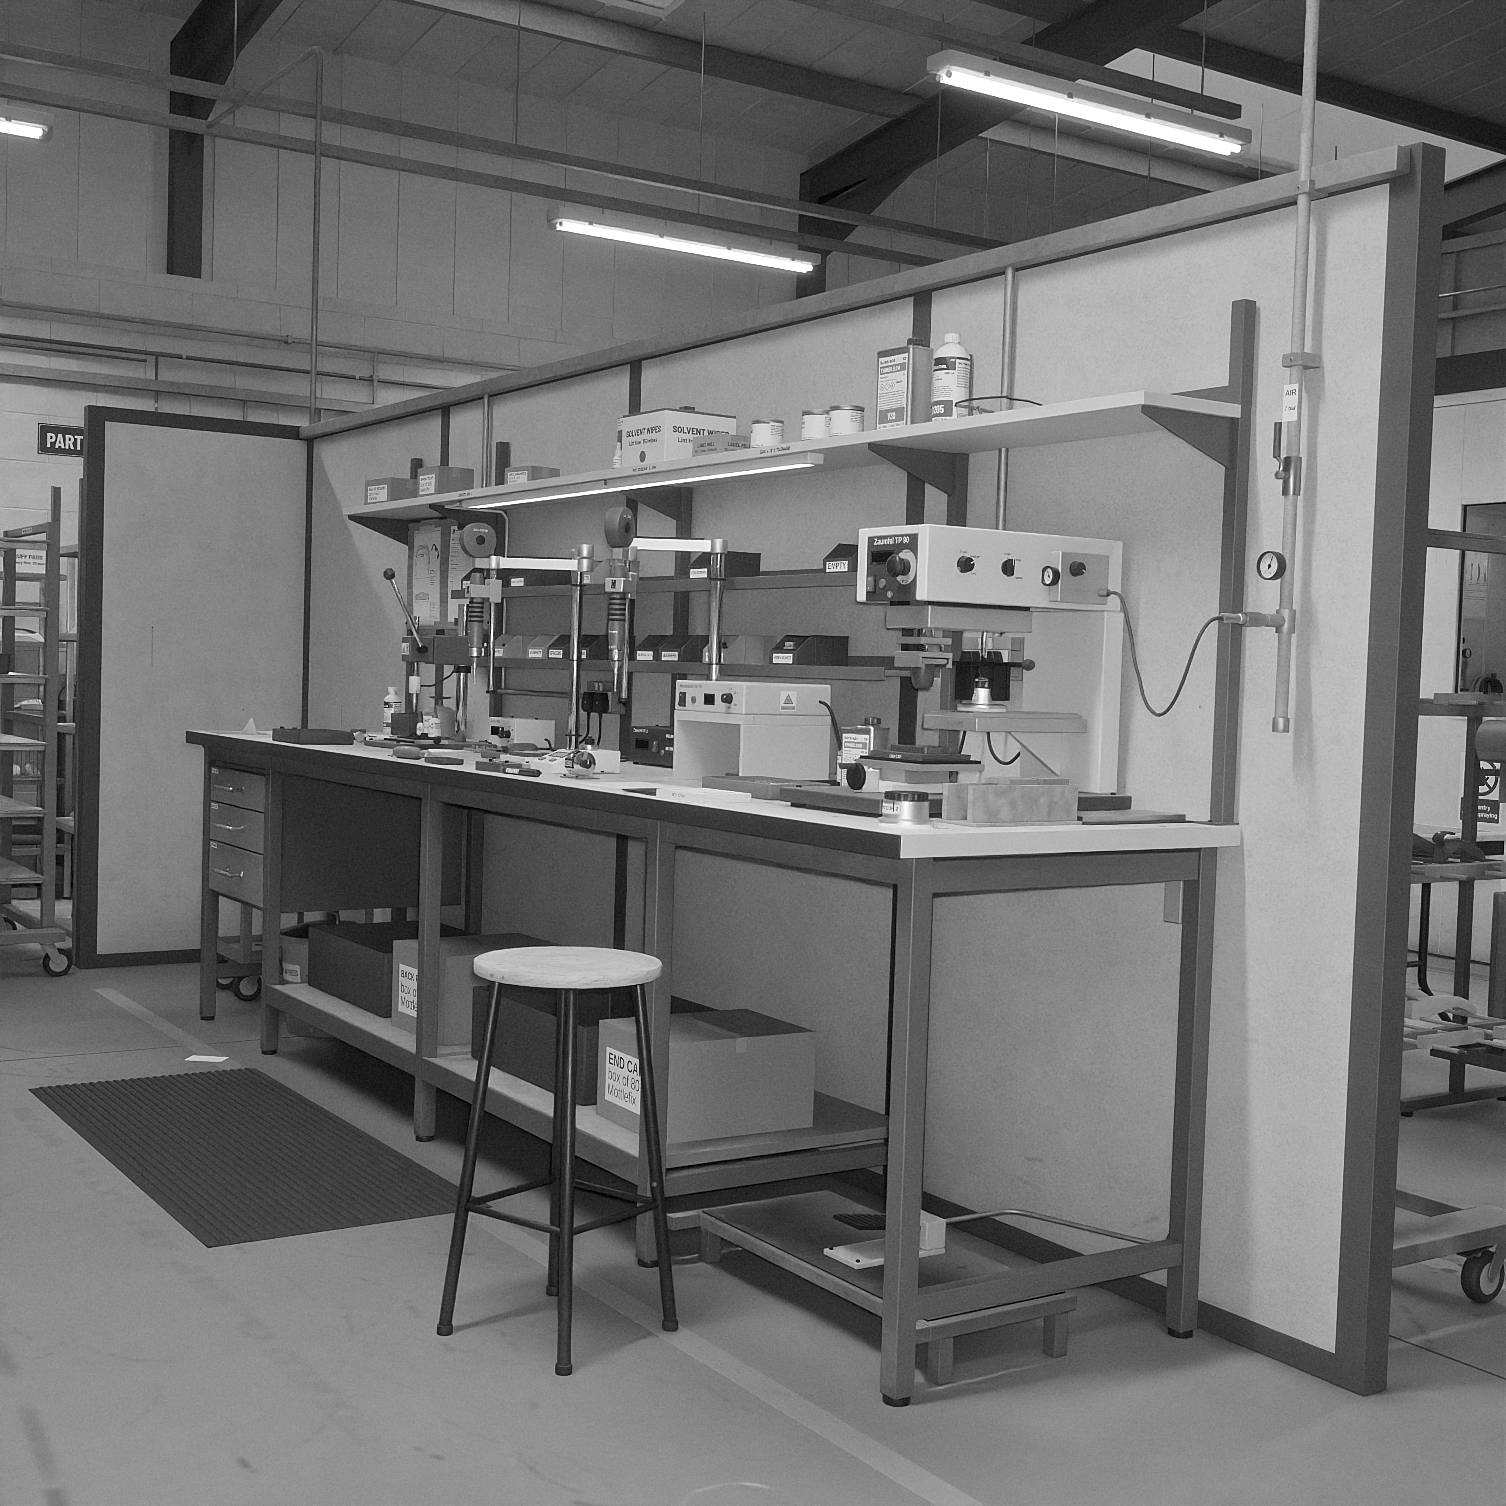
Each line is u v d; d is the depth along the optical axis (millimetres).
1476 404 7955
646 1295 3419
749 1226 3515
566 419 5339
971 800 3030
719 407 4664
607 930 5136
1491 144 11422
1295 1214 3158
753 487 4536
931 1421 2883
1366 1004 3034
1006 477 3745
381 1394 2920
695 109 10703
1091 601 3390
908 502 4029
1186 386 3365
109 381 9090
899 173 10698
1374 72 10631
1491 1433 2905
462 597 5485
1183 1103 3271
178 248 9284
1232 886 3274
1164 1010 3408
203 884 5842
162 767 6839
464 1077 4247
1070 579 3359
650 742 4579
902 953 2912
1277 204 3180
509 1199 4004
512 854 5623
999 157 11621
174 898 6890
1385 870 3004
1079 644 3492
